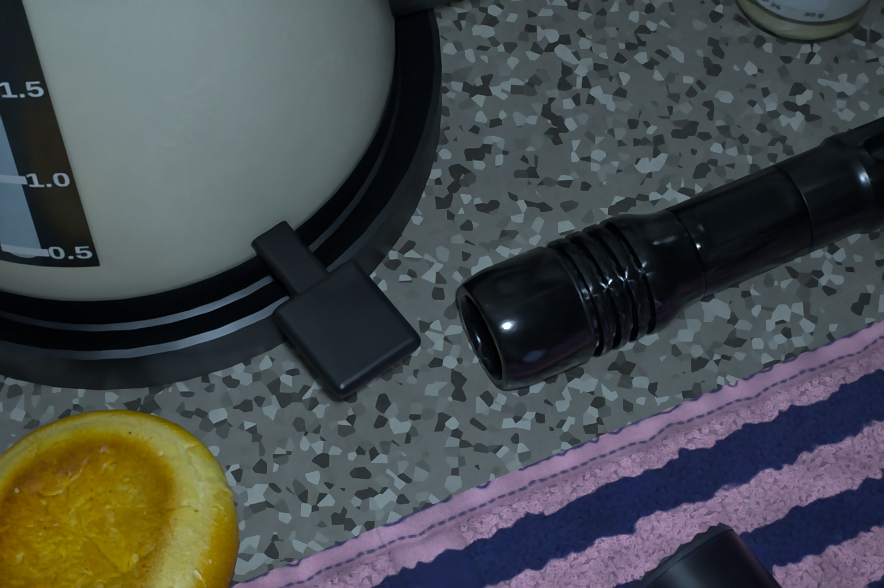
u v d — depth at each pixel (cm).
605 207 52.3
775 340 50.5
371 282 46.8
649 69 54.3
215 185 44.7
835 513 47.9
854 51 54.6
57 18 38.1
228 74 41.8
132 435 45.5
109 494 44.9
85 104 40.6
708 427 49.0
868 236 51.9
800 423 49.0
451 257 51.7
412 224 52.1
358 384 45.7
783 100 53.9
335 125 46.8
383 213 49.7
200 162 43.7
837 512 47.9
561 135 53.4
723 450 48.7
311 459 49.1
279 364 50.3
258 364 50.3
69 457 45.5
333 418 49.6
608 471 48.5
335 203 49.2
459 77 54.2
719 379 50.0
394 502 48.6
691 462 48.6
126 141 42.0
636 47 54.7
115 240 45.1
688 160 53.0
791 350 50.4
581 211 52.3
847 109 53.7
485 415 49.6
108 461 45.3
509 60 54.5
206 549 44.0
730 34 54.9
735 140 53.3
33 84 39.7
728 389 49.5
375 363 45.8
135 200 44.0
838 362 49.8
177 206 44.7
